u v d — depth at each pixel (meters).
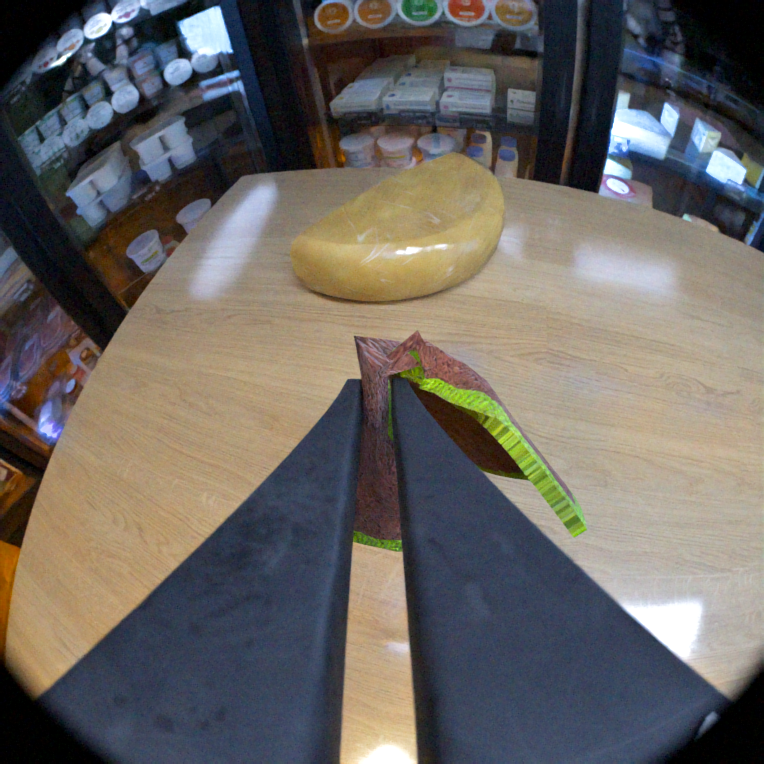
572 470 0.272
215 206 0.573
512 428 0.075
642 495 0.249
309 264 0.356
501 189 0.385
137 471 0.314
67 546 0.270
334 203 0.512
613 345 0.329
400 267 0.335
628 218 0.441
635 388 0.301
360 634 0.225
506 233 0.434
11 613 0.211
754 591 0.166
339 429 0.066
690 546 0.214
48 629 0.211
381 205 0.366
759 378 0.278
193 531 0.278
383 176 0.543
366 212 0.363
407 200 0.367
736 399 0.273
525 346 0.341
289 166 1.666
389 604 0.236
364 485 0.101
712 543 0.208
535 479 0.072
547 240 0.421
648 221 0.436
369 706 0.192
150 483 0.306
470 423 0.127
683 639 0.171
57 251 0.580
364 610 0.235
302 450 0.059
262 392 0.347
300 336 0.378
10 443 0.730
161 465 0.315
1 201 0.396
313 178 0.570
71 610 0.229
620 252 0.401
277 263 0.450
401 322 0.372
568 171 0.681
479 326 0.359
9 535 0.883
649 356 0.317
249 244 0.484
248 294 0.425
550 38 0.404
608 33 0.344
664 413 0.283
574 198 0.472
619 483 0.258
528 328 0.351
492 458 0.147
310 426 0.322
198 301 0.434
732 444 0.250
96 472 0.317
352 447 0.062
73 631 0.216
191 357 0.384
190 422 0.338
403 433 0.065
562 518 0.071
